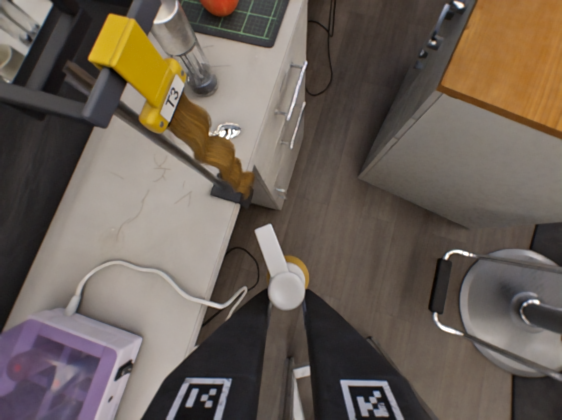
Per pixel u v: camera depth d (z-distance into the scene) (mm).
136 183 456
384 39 1449
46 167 421
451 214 1170
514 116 526
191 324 407
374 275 1220
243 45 496
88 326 385
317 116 1386
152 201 449
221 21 505
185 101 160
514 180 722
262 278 1247
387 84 1397
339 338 120
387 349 1159
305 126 1379
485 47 549
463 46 552
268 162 632
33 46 359
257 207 1313
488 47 548
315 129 1373
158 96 130
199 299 406
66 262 437
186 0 519
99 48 102
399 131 765
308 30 1488
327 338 120
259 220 1300
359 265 1233
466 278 1185
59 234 447
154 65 121
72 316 400
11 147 367
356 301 1204
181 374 96
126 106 188
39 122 393
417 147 796
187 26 350
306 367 1038
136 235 439
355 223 1270
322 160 1339
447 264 936
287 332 1196
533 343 1096
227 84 482
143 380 396
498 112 535
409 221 1257
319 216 1286
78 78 149
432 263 1216
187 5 517
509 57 541
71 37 140
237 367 100
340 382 93
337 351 111
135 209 448
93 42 439
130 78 110
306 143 1361
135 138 473
